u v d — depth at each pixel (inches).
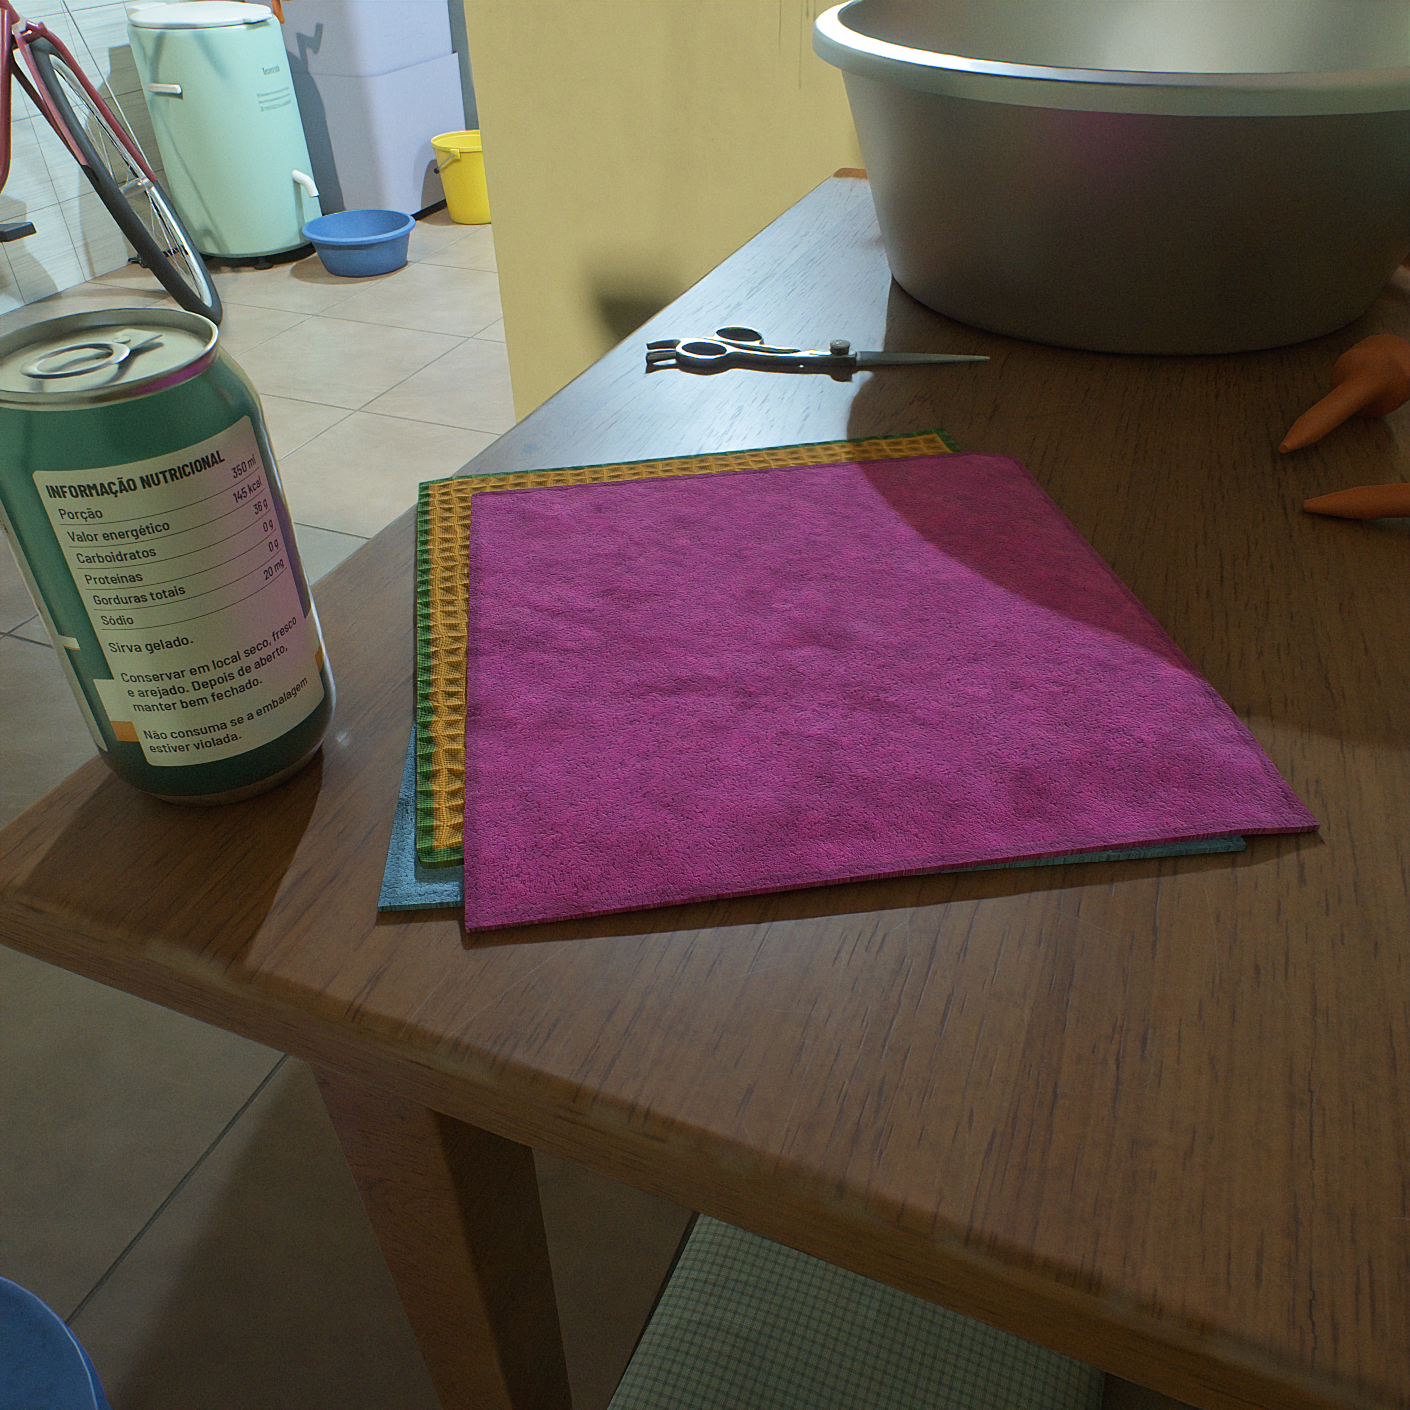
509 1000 10.80
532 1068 10.22
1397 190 20.36
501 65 55.60
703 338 23.56
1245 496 18.25
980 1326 35.76
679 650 14.73
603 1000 10.78
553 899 11.58
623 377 22.53
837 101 50.78
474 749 13.25
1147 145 19.38
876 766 12.88
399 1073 10.80
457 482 18.75
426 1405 36.64
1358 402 19.52
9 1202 42.29
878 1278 9.58
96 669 11.57
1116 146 19.57
